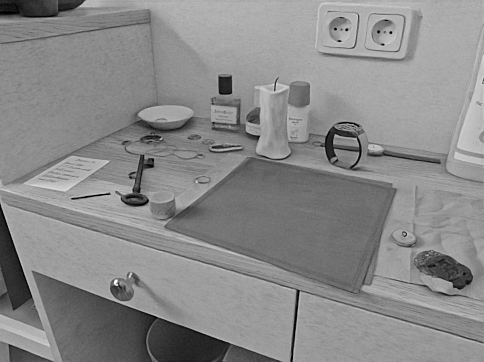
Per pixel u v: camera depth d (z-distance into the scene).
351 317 0.389
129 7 0.778
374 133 0.697
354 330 0.395
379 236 0.438
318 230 0.446
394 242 0.426
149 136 0.702
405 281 0.373
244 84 0.754
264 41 0.702
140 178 0.547
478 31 0.569
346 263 0.394
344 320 0.394
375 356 0.399
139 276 0.497
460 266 0.386
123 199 0.492
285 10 0.664
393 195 0.521
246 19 0.697
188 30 0.750
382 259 0.404
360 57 0.650
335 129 0.577
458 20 0.572
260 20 0.688
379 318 0.376
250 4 0.683
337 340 0.410
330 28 0.648
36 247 0.565
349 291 0.363
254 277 0.420
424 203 0.507
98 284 0.542
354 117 0.698
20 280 0.794
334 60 0.669
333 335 0.409
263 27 0.692
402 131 0.676
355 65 0.659
